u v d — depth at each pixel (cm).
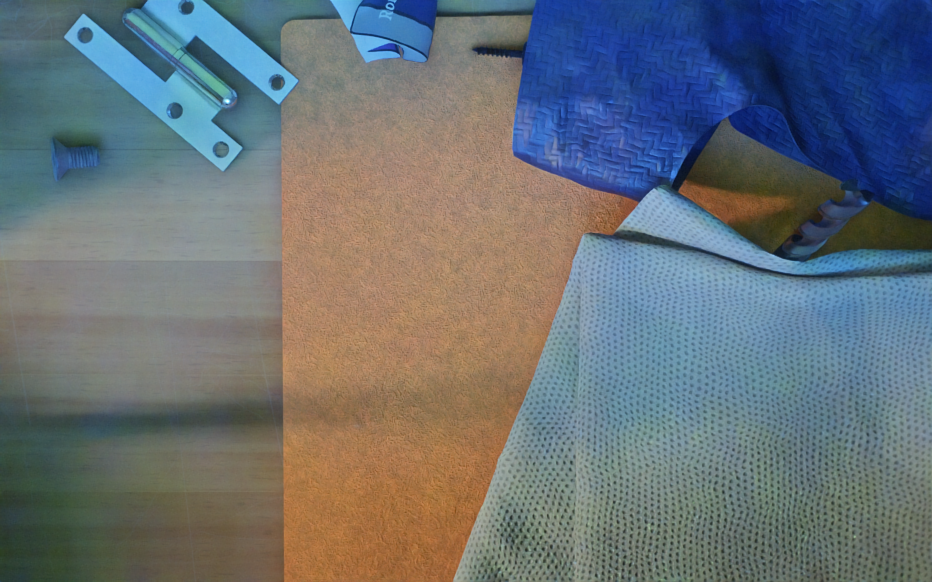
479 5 64.2
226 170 63.2
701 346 60.6
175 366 62.1
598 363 60.8
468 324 62.0
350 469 61.2
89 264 62.6
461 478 61.1
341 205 62.6
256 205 63.0
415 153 62.9
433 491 61.1
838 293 58.0
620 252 59.1
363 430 61.4
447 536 60.8
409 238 62.4
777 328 59.9
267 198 63.0
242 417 61.8
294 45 63.5
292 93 63.2
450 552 60.7
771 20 63.0
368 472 61.1
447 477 61.1
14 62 63.8
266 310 62.4
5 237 62.8
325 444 61.3
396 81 63.3
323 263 62.3
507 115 63.1
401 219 62.5
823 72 63.0
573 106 60.5
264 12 64.1
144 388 61.9
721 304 59.4
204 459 61.6
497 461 61.2
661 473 60.4
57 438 61.7
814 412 60.7
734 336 60.4
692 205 58.6
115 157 63.2
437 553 60.7
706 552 59.9
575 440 60.9
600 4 61.1
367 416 61.4
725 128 63.1
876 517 59.9
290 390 61.6
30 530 61.2
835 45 63.1
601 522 60.0
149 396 61.9
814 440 60.5
